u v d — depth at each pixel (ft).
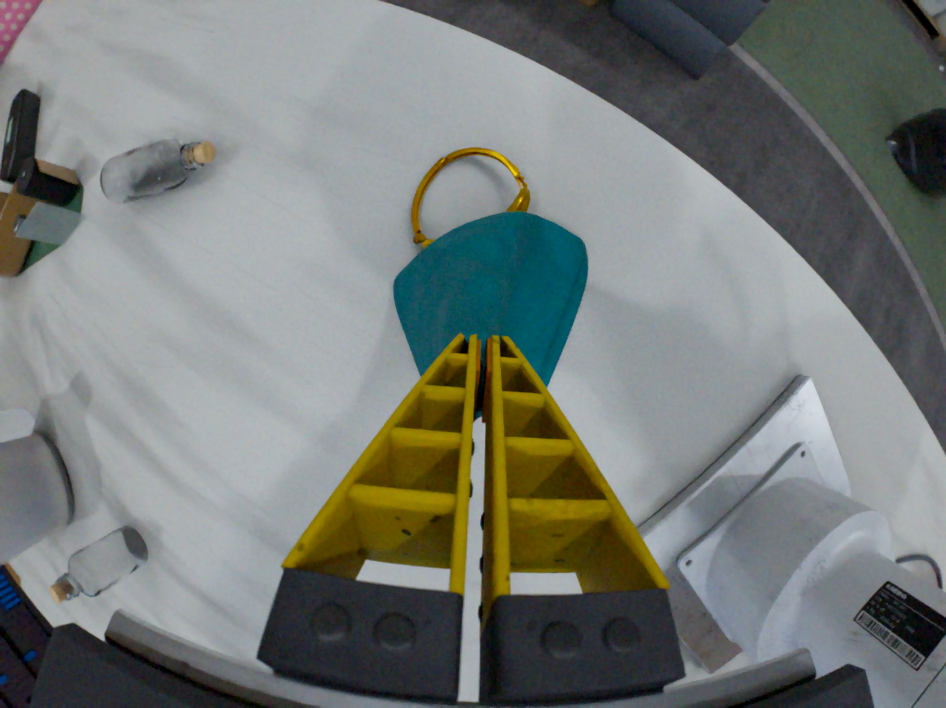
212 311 0.747
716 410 0.751
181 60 0.706
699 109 3.398
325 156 0.726
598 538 0.185
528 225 0.593
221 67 0.710
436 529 0.183
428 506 0.171
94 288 0.745
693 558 0.712
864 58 3.235
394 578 0.778
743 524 0.665
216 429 0.762
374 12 0.702
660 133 3.427
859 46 3.220
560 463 0.217
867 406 0.748
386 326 0.746
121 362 0.756
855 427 0.752
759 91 3.360
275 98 0.717
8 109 0.699
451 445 0.210
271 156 0.726
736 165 3.432
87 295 0.747
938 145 2.501
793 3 3.218
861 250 3.457
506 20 3.358
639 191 0.726
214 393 0.757
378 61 0.712
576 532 0.183
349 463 0.763
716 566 0.679
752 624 0.514
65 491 0.745
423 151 0.725
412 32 0.706
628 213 0.729
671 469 0.759
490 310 0.364
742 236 0.728
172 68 0.708
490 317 0.353
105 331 0.752
